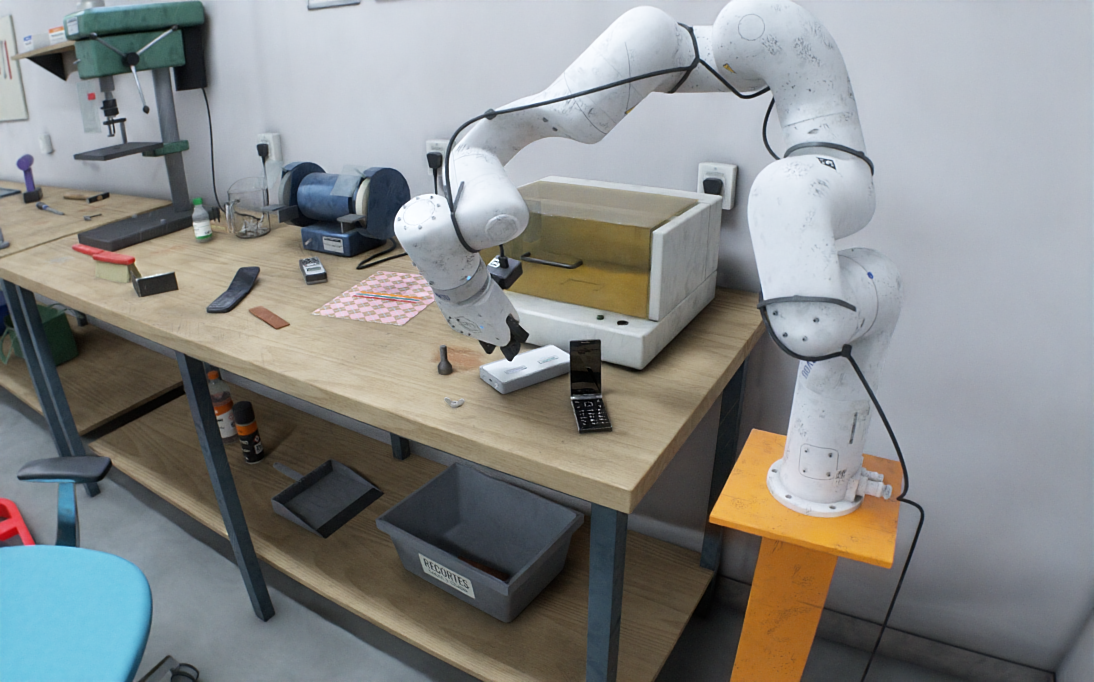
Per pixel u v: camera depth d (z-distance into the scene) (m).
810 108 0.666
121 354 2.862
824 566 0.827
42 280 1.615
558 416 0.989
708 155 1.373
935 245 1.209
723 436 1.519
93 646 1.014
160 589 1.821
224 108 2.074
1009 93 1.039
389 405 1.020
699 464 1.678
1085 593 1.273
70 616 1.061
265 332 1.271
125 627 1.066
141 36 1.768
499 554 1.748
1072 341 1.131
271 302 1.414
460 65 1.581
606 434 0.944
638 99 0.740
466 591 1.557
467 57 1.563
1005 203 1.113
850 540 0.751
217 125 2.123
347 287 1.486
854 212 0.660
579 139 0.761
